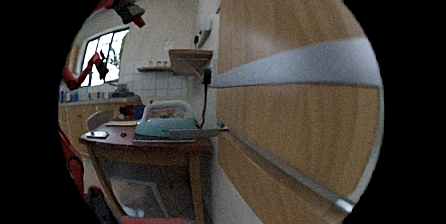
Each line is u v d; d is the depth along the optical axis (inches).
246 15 6.62
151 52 67.27
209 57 23.07
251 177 7.75
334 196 2.72
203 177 32.80
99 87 56.84
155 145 17.47
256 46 6.11
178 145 18.54
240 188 9.16
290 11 3.33
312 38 2.83
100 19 42.98
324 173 2.53
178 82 75.11
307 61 3.24
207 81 16.36
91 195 14.73
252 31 6.28
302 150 3.62
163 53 69.87
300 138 3.77
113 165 25.93
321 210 2.51
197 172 21.42
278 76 4.74
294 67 3.85
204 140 21.48
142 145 16.74
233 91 9.18
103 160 21.62
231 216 13.67
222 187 17.34
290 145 4.21
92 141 13.21
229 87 9.87
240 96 8.17
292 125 4.18
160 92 72.59
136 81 66.73
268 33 5.01
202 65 30.38
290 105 4.28
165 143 18.76
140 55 65.16
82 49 42.96
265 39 5.31
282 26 4.04
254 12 5.73
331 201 2.69
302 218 3.08
